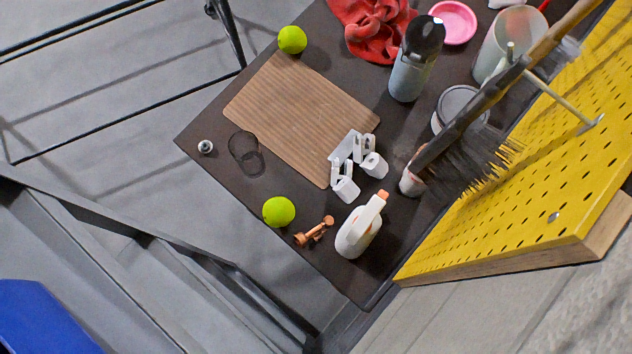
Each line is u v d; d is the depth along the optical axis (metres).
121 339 0.452
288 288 1.825
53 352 0.373
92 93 2.063
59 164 1.975
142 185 1.945
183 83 2.070
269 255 1.861
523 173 0.436
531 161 0.445
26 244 0.478
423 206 1.013
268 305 1.712
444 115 0.969
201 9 2.173
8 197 0.492
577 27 1.129
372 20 1.070
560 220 0.245
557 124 0.468
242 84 1.097
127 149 1.989
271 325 1.264
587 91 0.453
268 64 1.107
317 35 1.130
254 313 1.273
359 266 0.980
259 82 1.094
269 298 1.816
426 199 1.017
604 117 0.321
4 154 1.990
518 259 0.292
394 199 1.018
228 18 1.491
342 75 1.100
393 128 1.063
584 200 0.235
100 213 0.667
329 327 1.578
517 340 0.238
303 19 1.143
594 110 0.365
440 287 0.501
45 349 0.367
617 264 0.205
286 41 1.059
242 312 1.274
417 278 0.587
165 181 1.949
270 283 1.831
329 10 1.149
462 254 0.408
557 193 0.287
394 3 1.089
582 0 0.431
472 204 0.585
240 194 1.025
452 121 0.461
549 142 0.435
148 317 0.458
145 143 1.996
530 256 0.275
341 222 1.006
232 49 2.113
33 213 0.487
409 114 1.071
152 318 0.459
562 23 0.468
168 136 2.003
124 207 1.921
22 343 0.349
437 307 0.445
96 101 2.052
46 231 0.482
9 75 2.094
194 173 1.957
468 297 0.377
